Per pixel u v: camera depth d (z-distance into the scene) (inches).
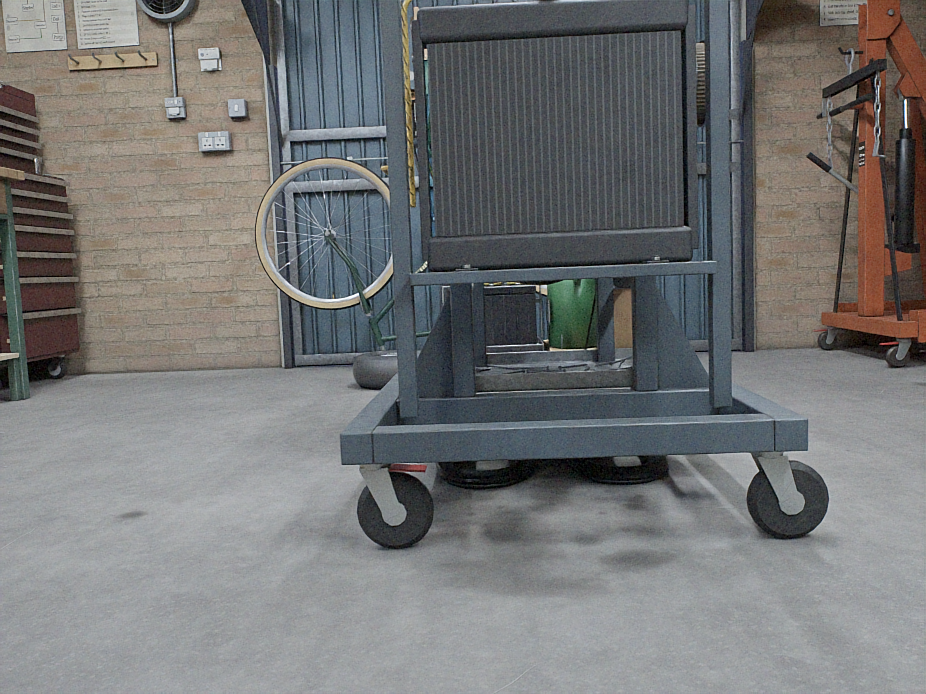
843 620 38.77
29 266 138.89
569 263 51.58
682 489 62.08
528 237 51.50
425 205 51.71
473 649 37.37
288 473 72.27
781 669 34.41
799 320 152.46
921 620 38.43
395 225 51.40
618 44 50.36
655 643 37.22
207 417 103.51
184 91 153.08
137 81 153.21
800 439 47.33
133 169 154.88
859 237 134.38
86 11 152.07
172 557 51.52
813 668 34.38
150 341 157.96
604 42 50.38
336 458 77.39
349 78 151.00
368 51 150.39
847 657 35.20
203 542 54.22
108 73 153.27
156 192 155.06
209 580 47.31
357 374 122.73
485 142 51.26
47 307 143.99
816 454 71.25
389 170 51.08
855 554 47.20
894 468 65.58
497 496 62.26
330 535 54.58
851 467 66.44
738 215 149.28
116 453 83.83
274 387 129.11
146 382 142.43
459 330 59.56
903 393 100.03
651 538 51.37
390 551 50.96
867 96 124.76
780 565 46.00
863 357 136.10
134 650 38.70
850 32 147.16
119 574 48.90
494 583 45.10
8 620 42.80
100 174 155.23
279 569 48.63
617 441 47.78
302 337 155.34
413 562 48.87
